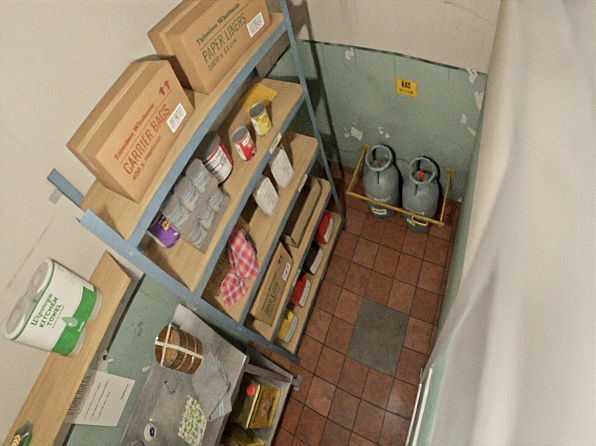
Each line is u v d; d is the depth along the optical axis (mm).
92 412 687
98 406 715
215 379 1022
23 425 402
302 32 1779
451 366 403
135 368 913
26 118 454
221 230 1002
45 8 450
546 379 86
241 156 1154
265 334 1481
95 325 619
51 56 495
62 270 535
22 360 457
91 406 685
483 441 94
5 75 384
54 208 564
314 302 2140
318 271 2107
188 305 1253
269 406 1455
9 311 430
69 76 561
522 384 86
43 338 456
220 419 974
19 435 376
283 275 1594
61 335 509
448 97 1774
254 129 1286
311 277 2081
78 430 622
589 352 89
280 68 1770
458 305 463
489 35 1397
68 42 537
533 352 92
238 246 1196
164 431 905
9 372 418
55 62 510
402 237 2426
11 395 417
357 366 1895
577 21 194
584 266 107
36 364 499
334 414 1718
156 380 1007
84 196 655
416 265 2295
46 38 471
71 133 598
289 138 1745
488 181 719
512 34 252
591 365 87
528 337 95
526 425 79
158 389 998
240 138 1103
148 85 626
